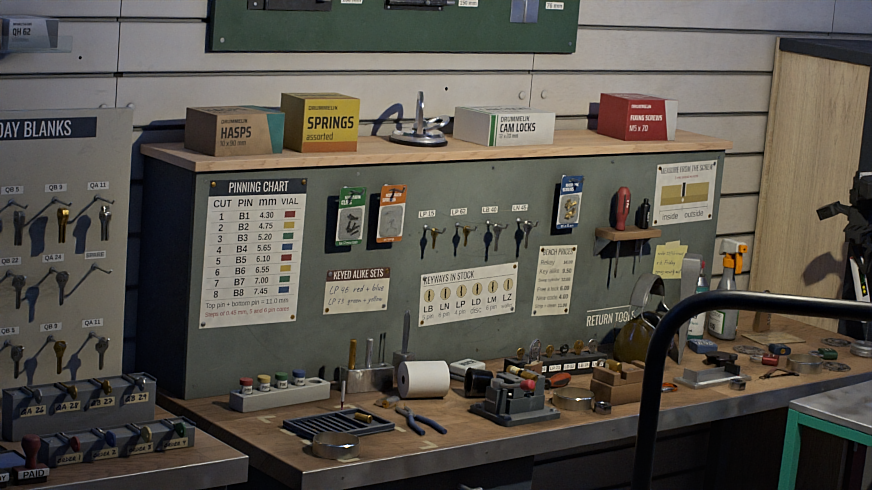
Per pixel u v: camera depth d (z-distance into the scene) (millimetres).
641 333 3569
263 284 3227
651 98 3825
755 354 3838
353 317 3377
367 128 3544
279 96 3395
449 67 3644
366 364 3325
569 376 3476
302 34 3376
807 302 2519
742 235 4345
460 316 3547
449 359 3555
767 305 2521
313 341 3329
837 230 4173
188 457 2746
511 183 3560
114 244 2964
